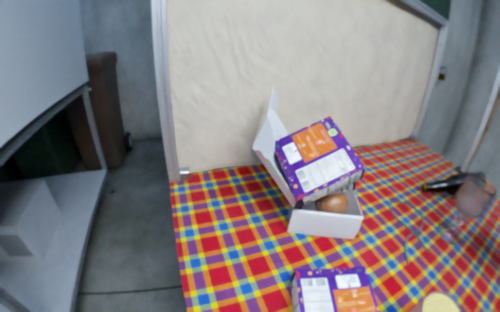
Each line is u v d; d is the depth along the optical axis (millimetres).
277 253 386
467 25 754
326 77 582
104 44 1780
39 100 644
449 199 492
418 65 668
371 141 787
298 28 484
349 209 457
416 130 846
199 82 488
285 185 369
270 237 420
